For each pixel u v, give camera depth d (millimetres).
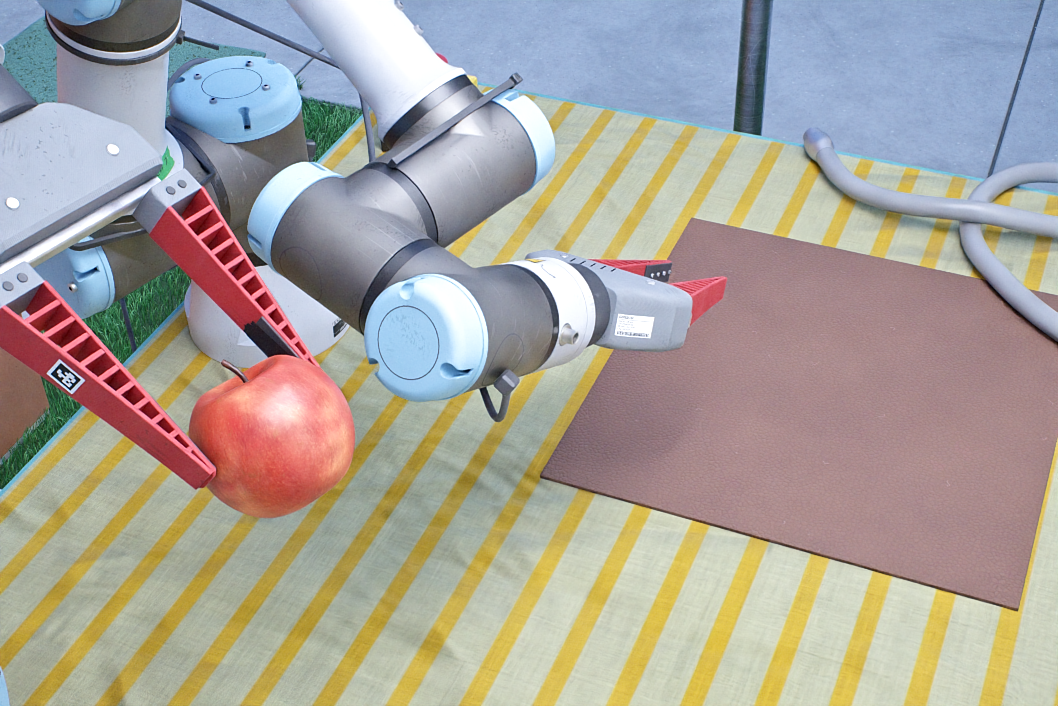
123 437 1076
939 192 1284
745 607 939
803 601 942
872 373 1102
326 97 2929
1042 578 951
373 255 778
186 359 1141
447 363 744
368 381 1116
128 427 629
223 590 963
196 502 1024
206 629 938
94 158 664
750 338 1137
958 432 1051
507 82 876
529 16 3163
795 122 2809
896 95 2873
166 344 1156
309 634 933
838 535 980
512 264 825
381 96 861
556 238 1248
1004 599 935
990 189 1255
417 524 1002
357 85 871
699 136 1363
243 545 992
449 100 851
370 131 960
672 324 889
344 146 1368
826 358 1116
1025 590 944
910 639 916
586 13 3166
